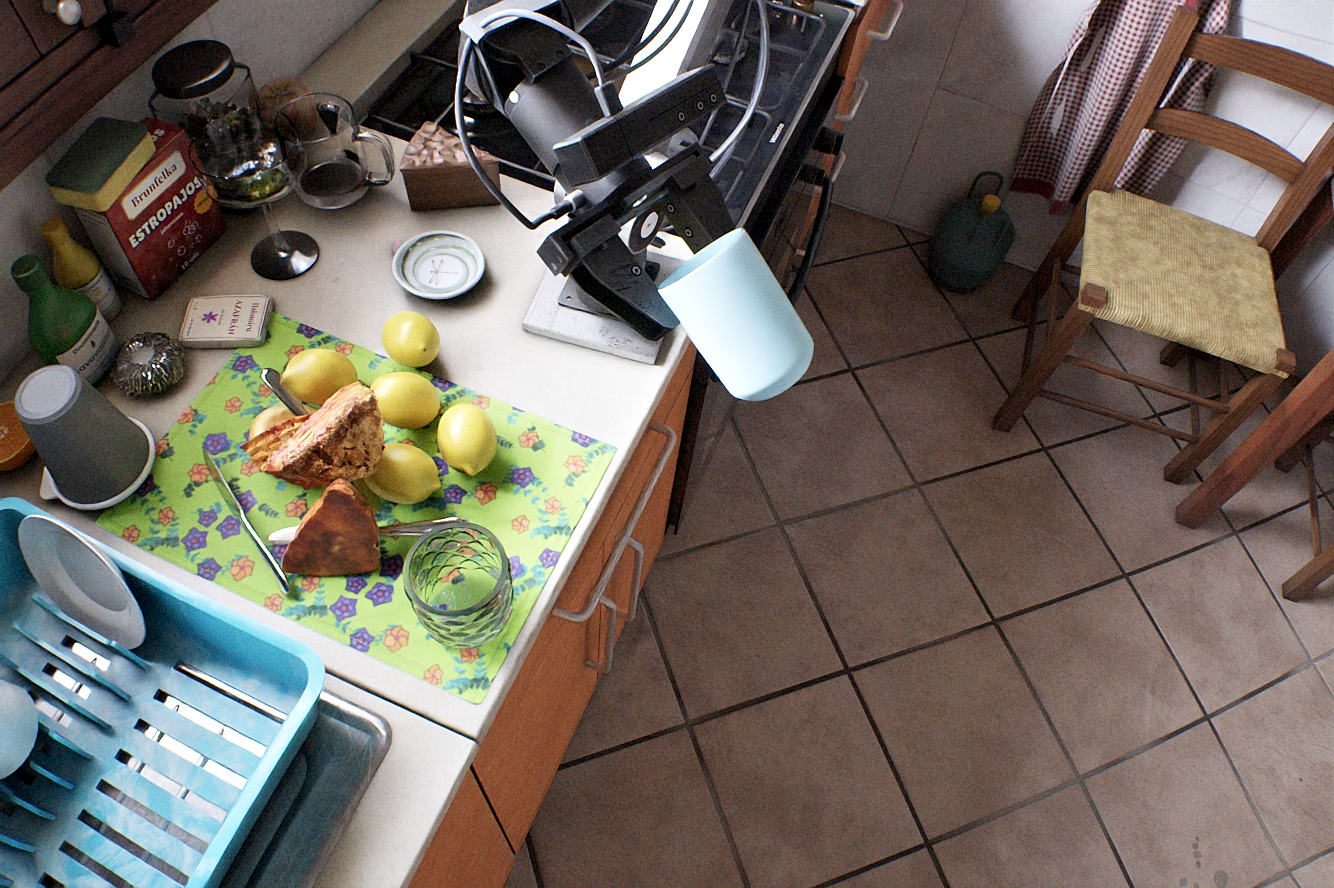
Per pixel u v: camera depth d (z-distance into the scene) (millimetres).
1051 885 1511
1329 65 1484
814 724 1639
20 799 606
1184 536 1901
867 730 1639
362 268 954
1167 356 2126
